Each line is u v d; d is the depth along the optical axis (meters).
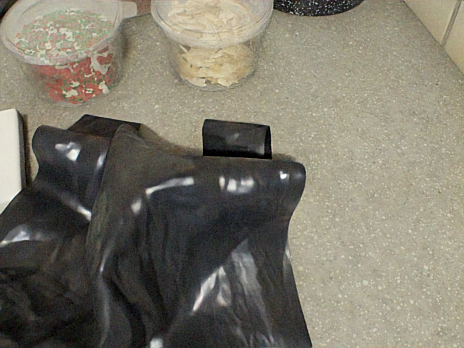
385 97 0.531
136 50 0.569
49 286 0.392
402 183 0.468
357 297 0.403
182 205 0.350
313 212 0.448
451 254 0.425
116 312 0.316
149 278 0.358
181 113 0.514
